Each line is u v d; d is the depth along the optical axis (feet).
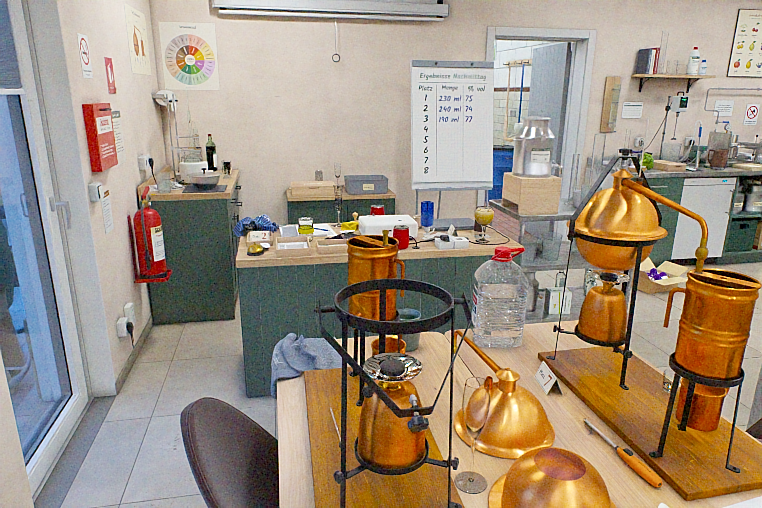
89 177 8.575
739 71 17.332
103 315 8.989
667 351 11.206
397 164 16.059
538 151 10.231
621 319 5.013
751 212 16.868
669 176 15.364
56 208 8.380
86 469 7.573
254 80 14.628
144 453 7.918
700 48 16.895
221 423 4.395
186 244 11.872
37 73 7.816
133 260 10.893
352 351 5.721
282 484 3.782
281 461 4.016
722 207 16.192
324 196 14.606
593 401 4.715
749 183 17.019
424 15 14.838
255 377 9.280
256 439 4.804
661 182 15.462
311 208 14.705
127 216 10.652
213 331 11.930
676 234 16.145
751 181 17.793
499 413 4.157
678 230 16.119
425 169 14.506
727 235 16.513
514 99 26.418
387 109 15.543
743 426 8.697
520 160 10.421
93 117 8.869
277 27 14.367
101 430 8.440
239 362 10.584
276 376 5.148
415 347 5.740
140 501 7.001
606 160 17.287
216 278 12.218
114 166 9.948
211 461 3.943
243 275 8.729
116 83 10.342
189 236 11.835
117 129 10.231
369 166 15.912
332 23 14.604
